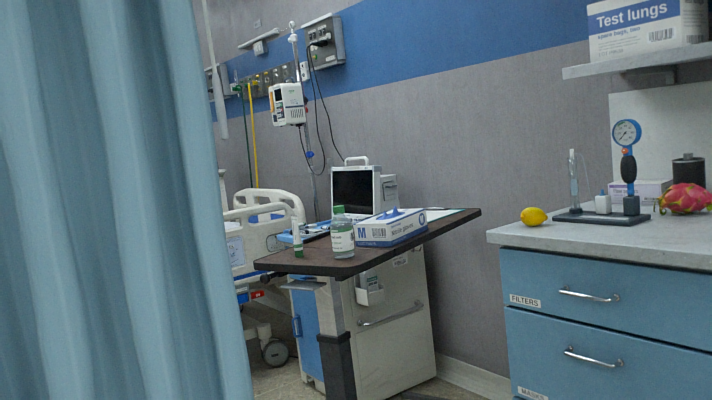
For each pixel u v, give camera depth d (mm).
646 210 1538
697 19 1475
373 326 2483
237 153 4336
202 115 1176
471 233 2447
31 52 999
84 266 1167
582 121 1922
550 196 2082
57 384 1042
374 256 1576
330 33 2931
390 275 2519
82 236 1167
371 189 2528
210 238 1203
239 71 4048
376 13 2701
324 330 1700
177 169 1244
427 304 2653
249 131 4091
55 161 1121
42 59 1108
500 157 2241
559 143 2011
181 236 1278
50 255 1018
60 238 1029
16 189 998
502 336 2406
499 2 2113
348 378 1703
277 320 3902
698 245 1137
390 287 2523
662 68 1602
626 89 1779
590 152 1919
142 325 1112
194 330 1310
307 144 3173
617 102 1804
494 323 2430
